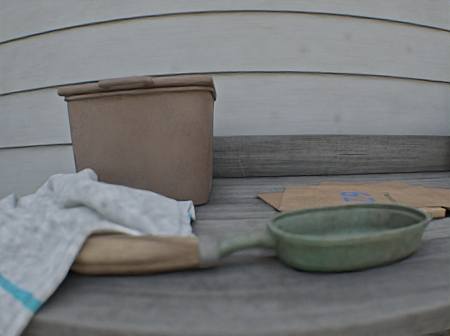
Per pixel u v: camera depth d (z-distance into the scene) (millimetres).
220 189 497
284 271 202
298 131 635
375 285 169
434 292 148
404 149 593
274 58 614
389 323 136
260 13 606
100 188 246
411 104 622
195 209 379
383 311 141
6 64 628
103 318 147
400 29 598
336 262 184
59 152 661
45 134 650
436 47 598
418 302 142
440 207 288
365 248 182
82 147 375
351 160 600
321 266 187
